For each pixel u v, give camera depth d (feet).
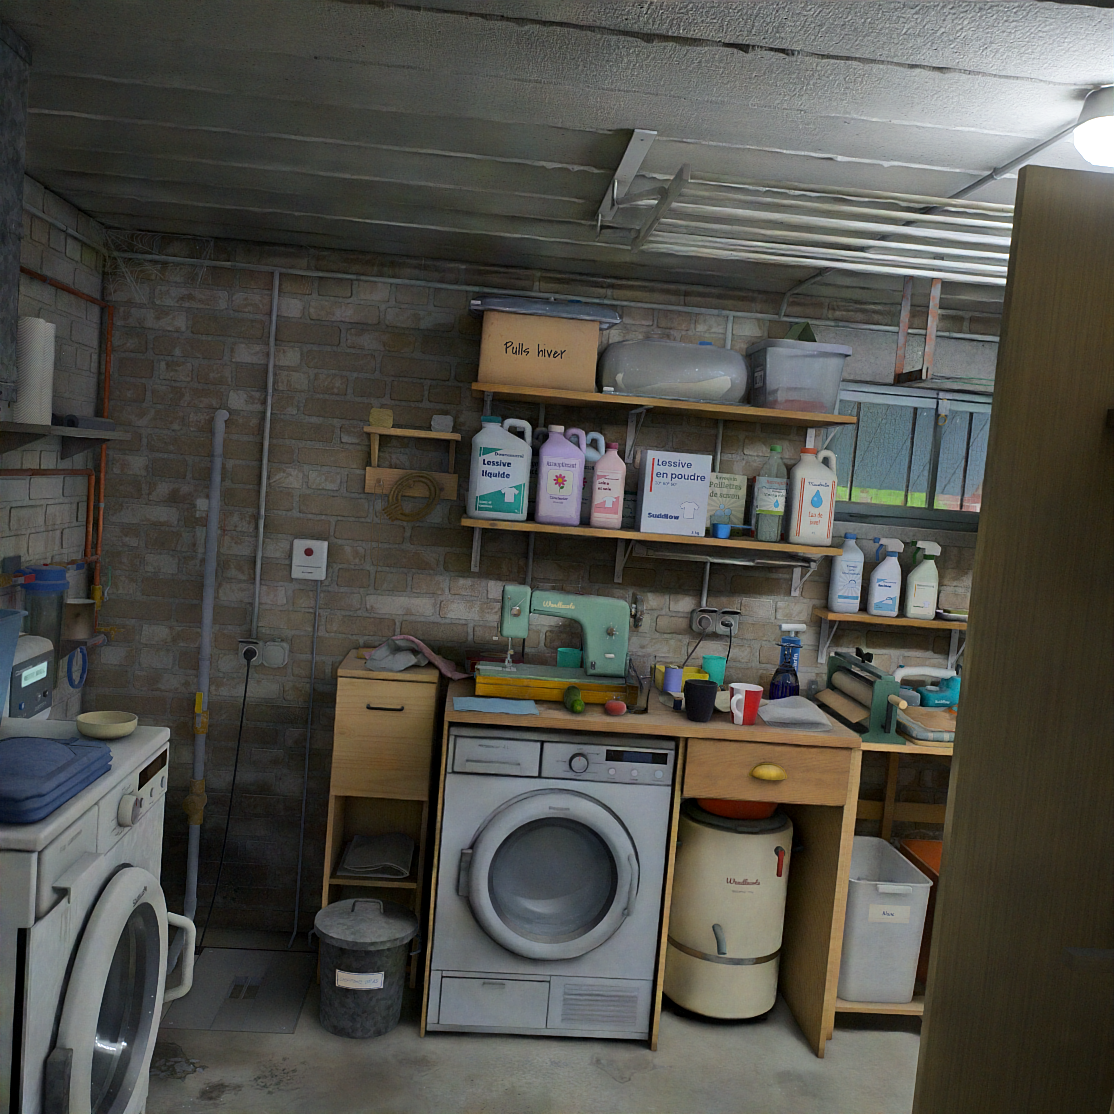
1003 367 4.319
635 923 9.549
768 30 4.860
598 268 10.714
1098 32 4.599
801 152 6.543
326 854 10.213
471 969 9.477
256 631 11.047
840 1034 10.183
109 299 10.731
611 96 5.864
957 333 11.294
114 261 10.704
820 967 9.821
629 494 10.758
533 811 9.241
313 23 5.205
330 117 6.661
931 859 11.443
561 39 5.149
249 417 10.918
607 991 9.588
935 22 4.635
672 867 9.470
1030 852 4.491
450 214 8.966
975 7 4.464
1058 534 4.387
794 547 10.217
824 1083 9.309
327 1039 9.347
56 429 8.410
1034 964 4.534
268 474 10.989
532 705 9.547
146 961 6.226
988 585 4.384
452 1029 9.520
